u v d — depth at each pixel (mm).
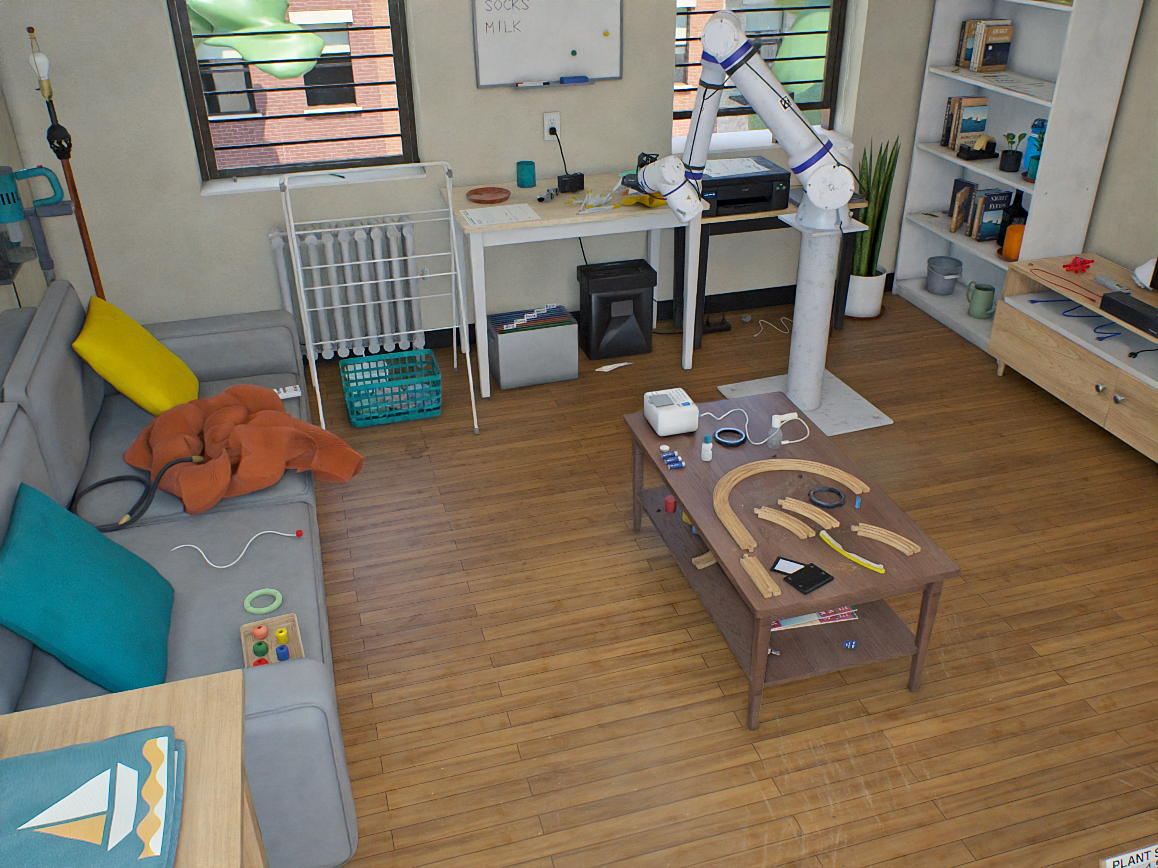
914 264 5072
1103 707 2613
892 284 5147
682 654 2800
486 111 4154
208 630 2240
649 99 4327
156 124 3825
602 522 3366
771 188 4267
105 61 3678
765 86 3276
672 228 4647
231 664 2139
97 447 2939
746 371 4360
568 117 4264
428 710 2621
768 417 3124
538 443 3829
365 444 3832
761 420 3107
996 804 2347
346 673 2744
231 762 1496
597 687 2690
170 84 3774
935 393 4166
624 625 2909
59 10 3563
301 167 4229
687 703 2636
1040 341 3952
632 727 2564
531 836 2278
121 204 3924
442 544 3263
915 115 4730
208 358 3336
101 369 2801
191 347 3301
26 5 3528
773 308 4976
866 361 4439
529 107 4197
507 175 4307
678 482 2799
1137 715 2588
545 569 3143
